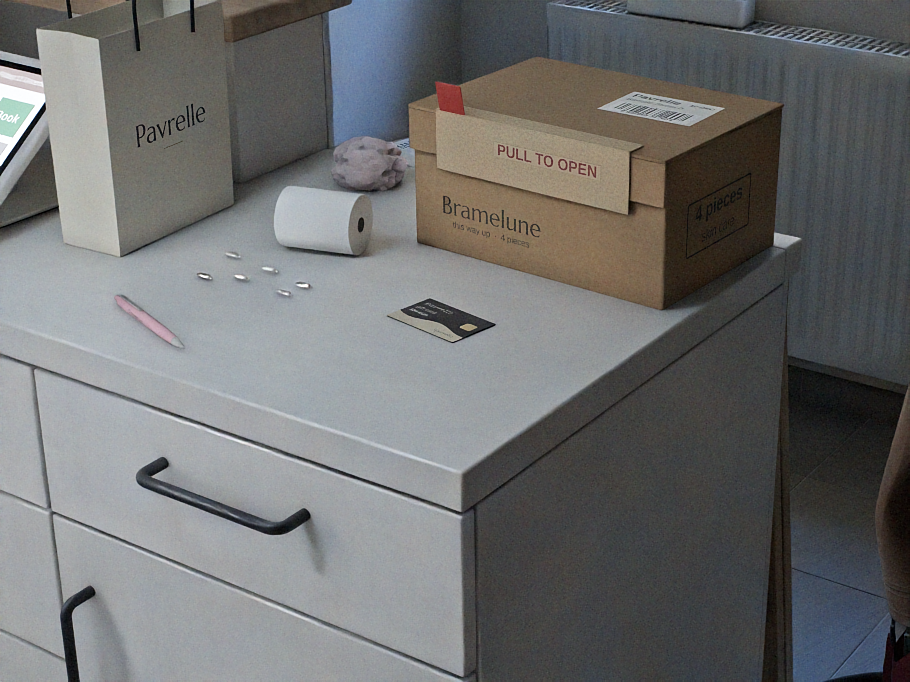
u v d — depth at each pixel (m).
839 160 3.117
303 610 1.493
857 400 3.412
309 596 1.482
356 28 3.387
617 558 1.579
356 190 1.906
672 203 1.562
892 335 3.176
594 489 1.511
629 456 1.551
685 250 1.601
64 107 1.703
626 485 1.560
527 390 1.452
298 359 1.514
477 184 1.684
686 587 1.721
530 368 1.491
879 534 1.332
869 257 3.149
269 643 1.536
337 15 3.331
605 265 1.619
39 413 1.624
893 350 3.186
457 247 1.728
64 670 1.742
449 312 1.597
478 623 1.401
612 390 1.495
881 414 3.391
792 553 2.963
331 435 1.396
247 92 1.903
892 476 1.286
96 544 1.636
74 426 1.592
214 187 1.835
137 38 1.680
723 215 1.642
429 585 1.391
